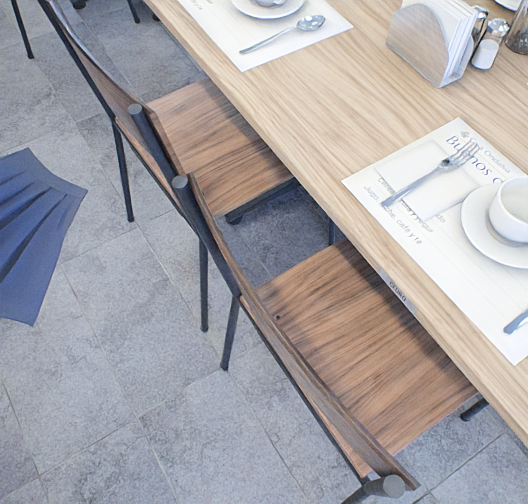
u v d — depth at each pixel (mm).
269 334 650
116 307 1469
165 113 1251
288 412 1320
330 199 745
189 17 963
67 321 1445
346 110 839
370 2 993
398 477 474
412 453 1272
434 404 891
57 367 1376
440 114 837
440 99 855
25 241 1574
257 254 1566
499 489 1231
